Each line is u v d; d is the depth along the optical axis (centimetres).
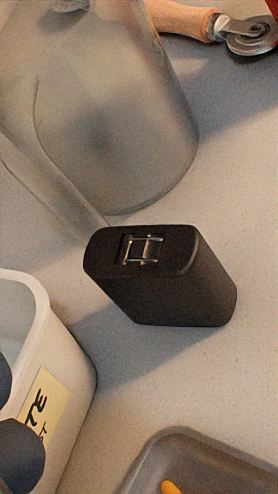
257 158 47.7
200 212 47.3
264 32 51.2
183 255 37.9
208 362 41.6
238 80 51.9
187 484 38.3
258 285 42.8
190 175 49.2
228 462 37.6
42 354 37.6
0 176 57.0
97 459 41.3
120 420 41.9
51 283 49.3
